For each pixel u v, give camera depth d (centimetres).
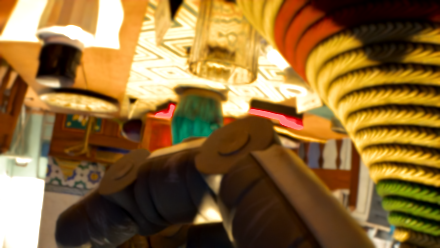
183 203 10.1
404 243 15.3
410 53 9.0
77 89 90.1
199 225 12.8
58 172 361.3
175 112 74.4
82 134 319.5
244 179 7.8
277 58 37.2
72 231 12.0
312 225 6.0
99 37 50.1
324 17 11.2
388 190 14.6
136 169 11.3
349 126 15.2
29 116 576.4
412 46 8.8
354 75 12.1
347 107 14.1
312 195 6.6
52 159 357.8
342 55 11.9
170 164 10.2
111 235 12.1
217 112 72.9
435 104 9.4
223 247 11.9
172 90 78.7
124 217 11.8
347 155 351.5
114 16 41.4
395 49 9.4
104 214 11.7
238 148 8.7
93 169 357.1
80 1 29.4
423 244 13.5
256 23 17.1
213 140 9.7
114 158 177.5
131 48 54.4
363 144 14.9
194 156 9.7
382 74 10.7
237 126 9.5
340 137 86.9
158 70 64.7
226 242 11.8
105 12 40.3
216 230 12.2
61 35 30.3
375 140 13.5
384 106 11.8
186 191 9.9
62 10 29.0
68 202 369.0
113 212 11.7
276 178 7.3
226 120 95.6
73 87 88.0
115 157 177.6
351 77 12.3
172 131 76.0
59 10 29.0
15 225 608.5
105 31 47.3
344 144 350.0
